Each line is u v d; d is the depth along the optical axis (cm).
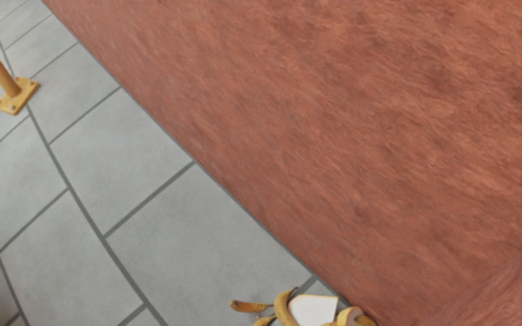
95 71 172.4
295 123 57.8
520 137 26.0
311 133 55.9
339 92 43.6
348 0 32.2
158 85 109.4
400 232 53.7
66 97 165.4
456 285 49.4
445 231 43.8
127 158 141.0
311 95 48.9
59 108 162.0
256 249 117.0
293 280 110.5
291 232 101.0
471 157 32.6
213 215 124.7
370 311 92.9
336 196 63.6
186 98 95.0
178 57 79.1
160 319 107.4
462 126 31.2
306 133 57.2
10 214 133.1
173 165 136.9
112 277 115.9
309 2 36.6
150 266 117.0
